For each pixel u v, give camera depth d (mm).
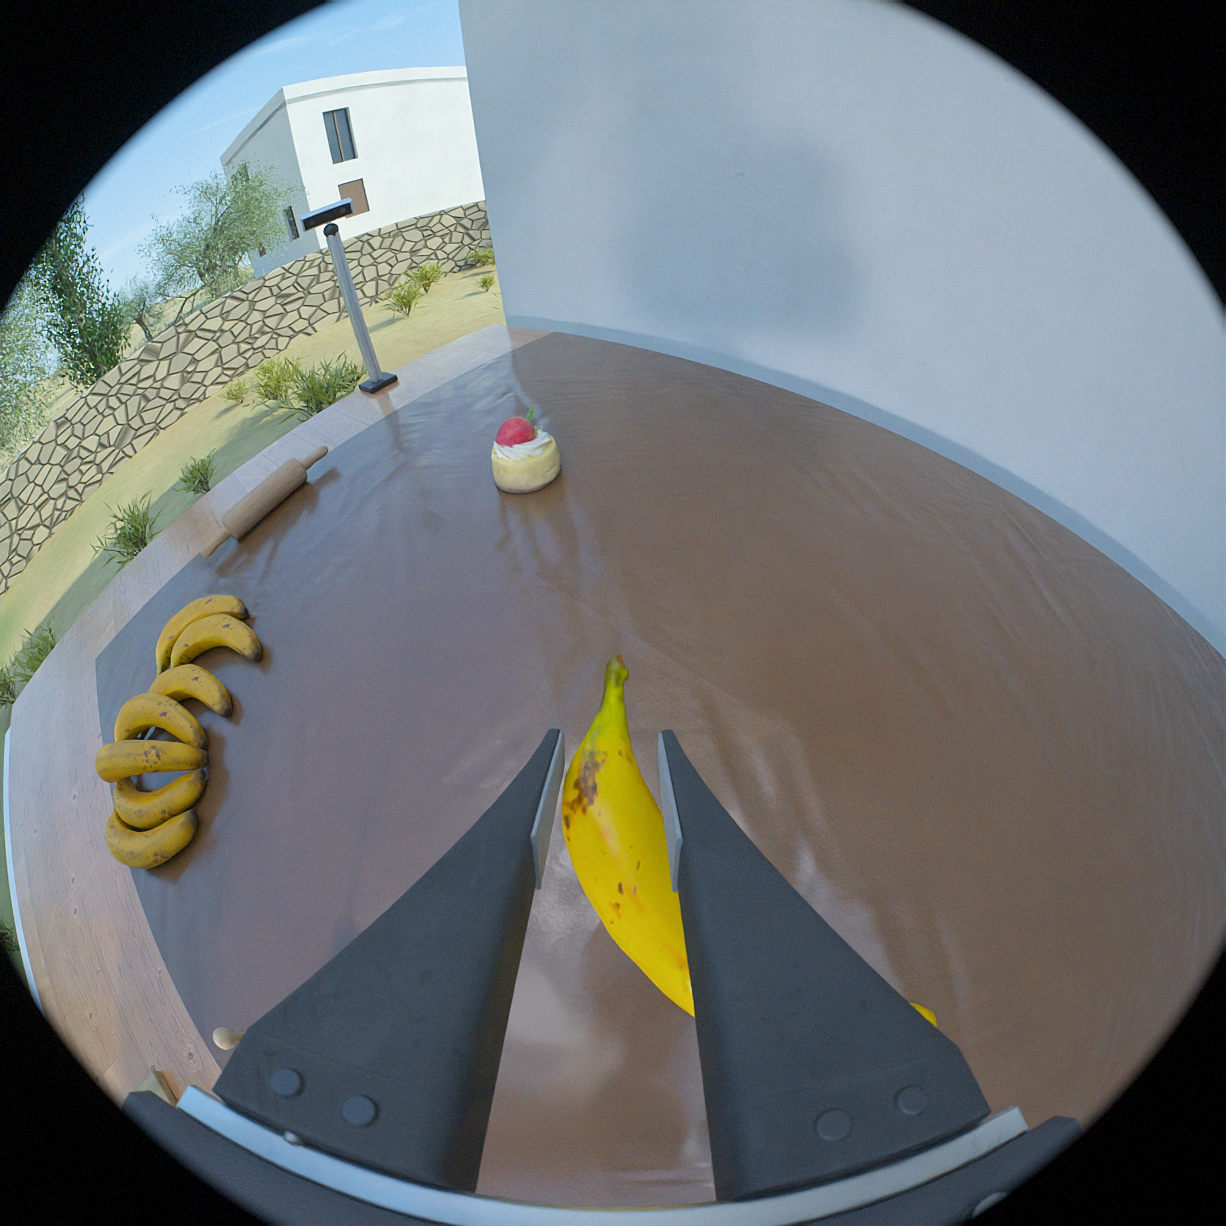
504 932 66
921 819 272
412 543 468
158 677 342
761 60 336
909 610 380
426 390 714
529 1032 213
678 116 489
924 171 358
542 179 724
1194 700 270
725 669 357
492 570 435
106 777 247
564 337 811
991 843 251
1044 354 430
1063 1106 104
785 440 546
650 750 323
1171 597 441
